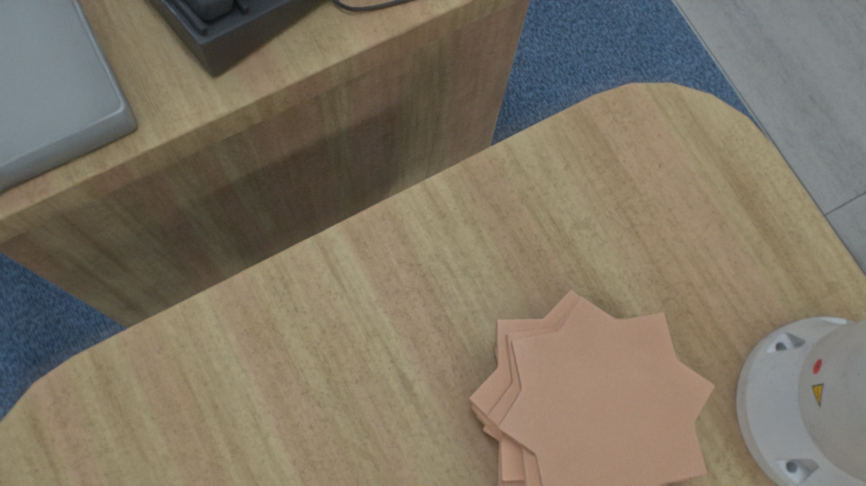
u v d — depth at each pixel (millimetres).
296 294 674
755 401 636
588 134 727
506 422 589
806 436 590
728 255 700
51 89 714
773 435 619
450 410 652
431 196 703
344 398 651
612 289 686
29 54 722
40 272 922
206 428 640
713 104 741
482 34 957
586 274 689
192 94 721
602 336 610
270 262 680
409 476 636
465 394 656
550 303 681
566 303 635
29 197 688
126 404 642
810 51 1612
